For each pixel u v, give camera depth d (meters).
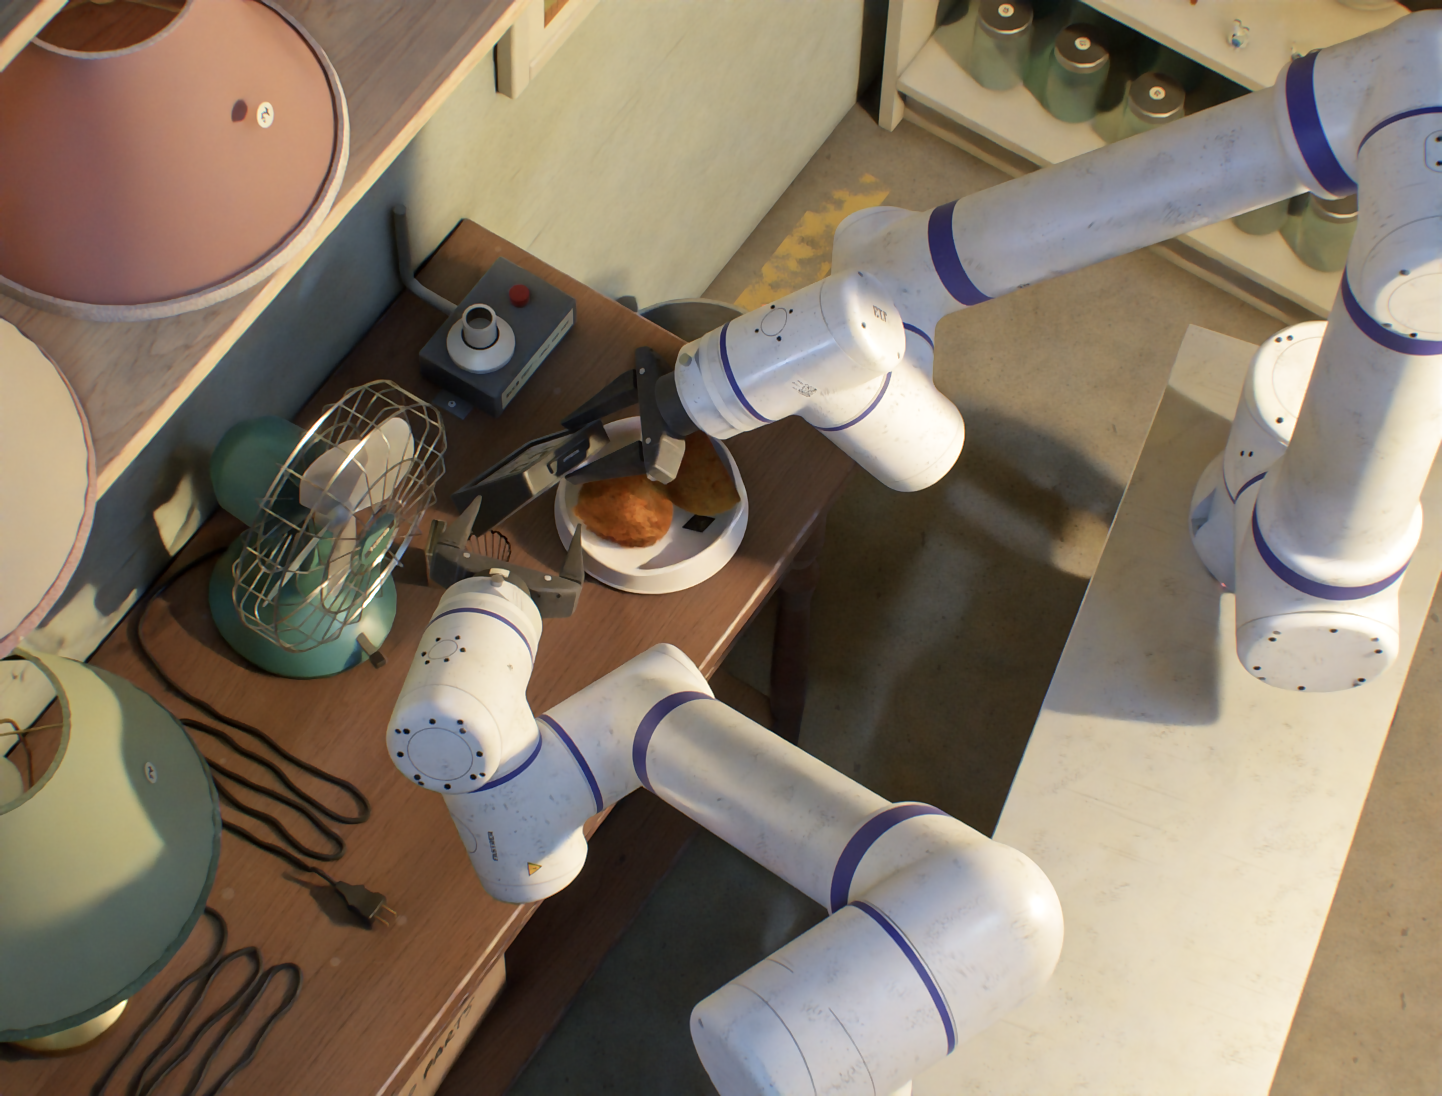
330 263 3.725
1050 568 4.631
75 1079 3.464
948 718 4.522
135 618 3.712
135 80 2.639
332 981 3.518
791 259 4.859
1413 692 4.550
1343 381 3.224
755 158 4.736
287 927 3.545
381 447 3.527
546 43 3.872
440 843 3.592
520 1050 4.094
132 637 3.701
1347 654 3.558
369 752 3.641
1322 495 3.373
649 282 4.619
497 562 3.275
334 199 2.805
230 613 3.687
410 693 3.090
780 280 4.842
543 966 4.145
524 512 3.781
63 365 2.727
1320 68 3.159
